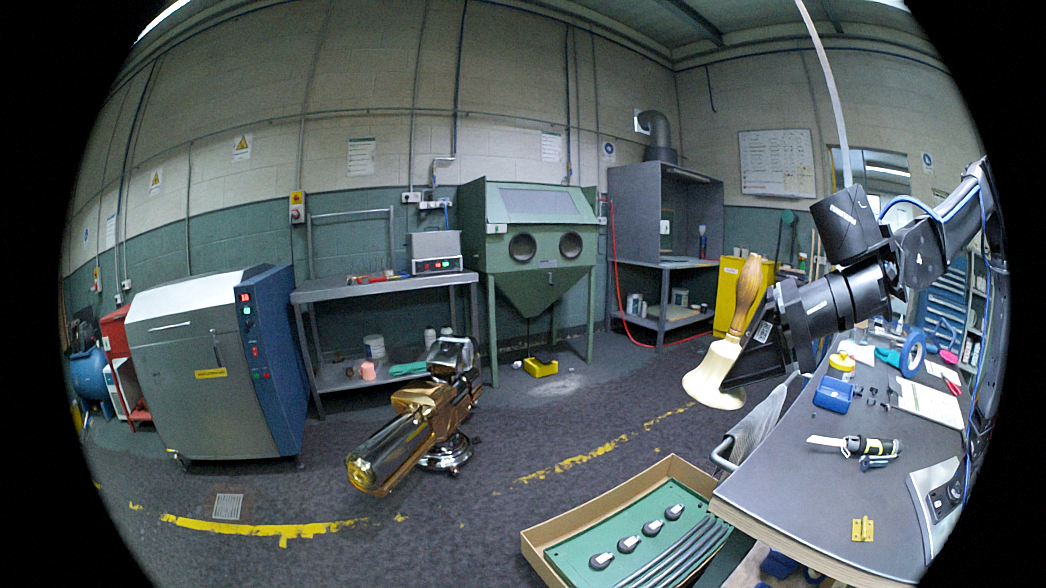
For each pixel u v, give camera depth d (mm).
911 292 1413
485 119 2485
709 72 3019
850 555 121
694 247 3732
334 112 1860
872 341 681
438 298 2627
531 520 1158
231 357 995
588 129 2904
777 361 251
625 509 1135
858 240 175
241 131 1467
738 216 3258
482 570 889
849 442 284
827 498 227
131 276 991
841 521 179
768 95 2450
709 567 335
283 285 1538
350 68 1803
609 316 3518
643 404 2070
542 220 2240
